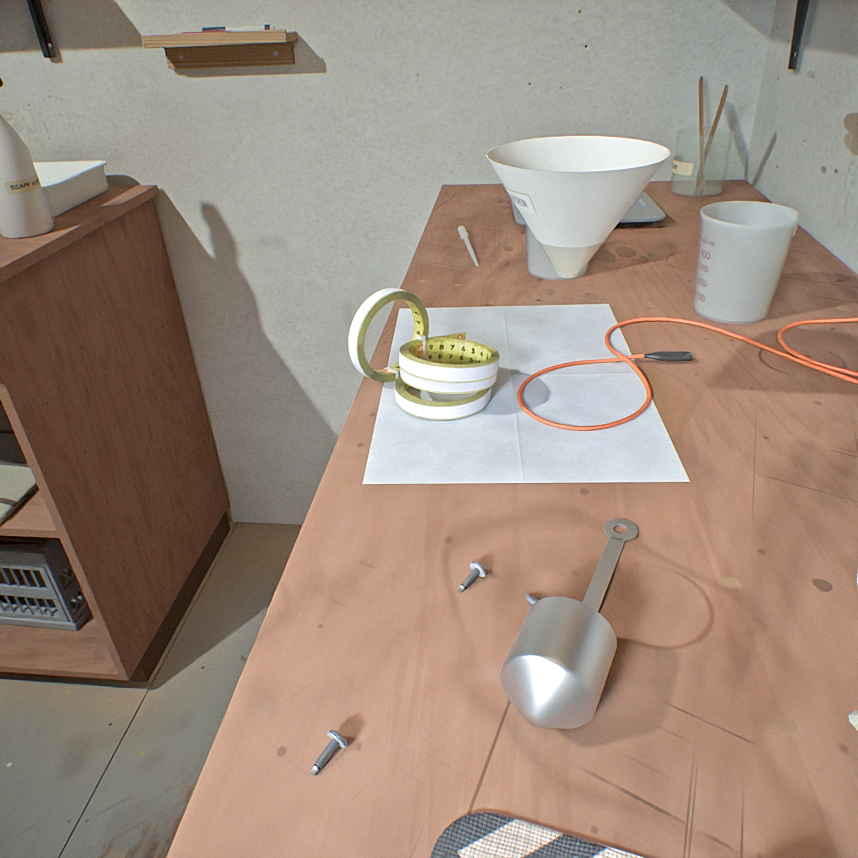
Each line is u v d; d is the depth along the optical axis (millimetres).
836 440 534
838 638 375
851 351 659
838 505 468
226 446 1763
